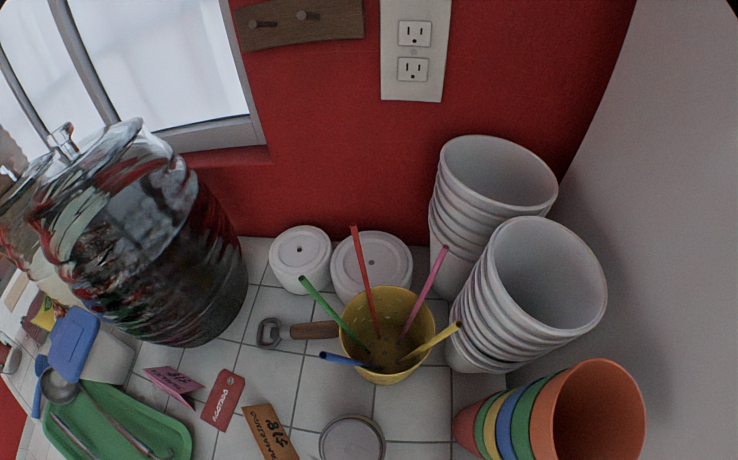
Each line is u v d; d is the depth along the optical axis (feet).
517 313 0.466
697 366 0.244
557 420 0.524
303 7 0.599
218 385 1.059
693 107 0.257
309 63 0.797
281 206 1.425
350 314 0.977
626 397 0.332
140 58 0.900
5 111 0.871
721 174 0.219
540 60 0.666
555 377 0.410
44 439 1.969
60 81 0.868
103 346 0.883
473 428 0.646
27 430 1.825
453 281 1.096
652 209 0.432
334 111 0.952
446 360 1.100
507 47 0.662
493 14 0.585
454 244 0.889
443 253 0.681
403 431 0.942
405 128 0.985
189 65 0.980
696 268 0.292
